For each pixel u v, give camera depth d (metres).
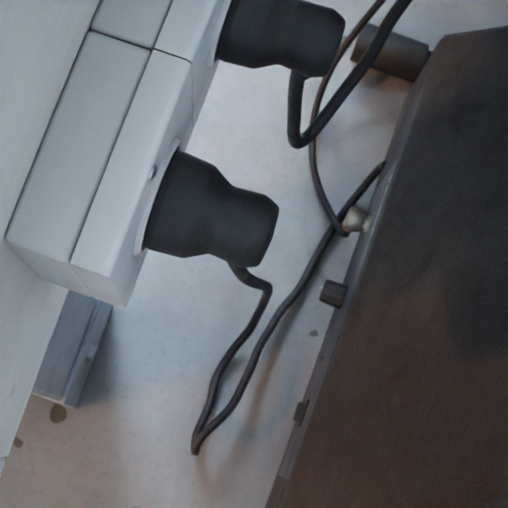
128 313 0.846
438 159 0.691
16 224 0.346
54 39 0.322
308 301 0.855
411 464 0.610
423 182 0.694
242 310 0.851
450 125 0.694
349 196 0.870
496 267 0.616
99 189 0.349
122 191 0.349
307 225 0.864
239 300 0.852
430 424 0.610
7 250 0.359
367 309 0.691
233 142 0.871
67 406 0.830
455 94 0.701
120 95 0.355
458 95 0.698
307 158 0.873
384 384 0.652
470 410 0.590
